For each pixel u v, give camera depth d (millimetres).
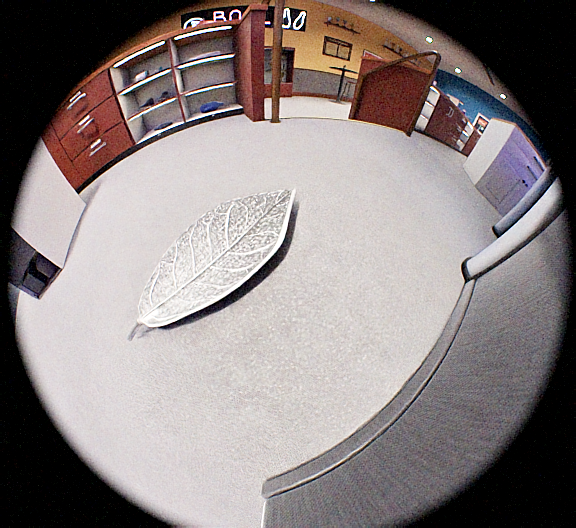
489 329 118
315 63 2124
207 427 164
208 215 295
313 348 237
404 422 124
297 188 392
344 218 356
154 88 425
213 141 544
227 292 230
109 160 508
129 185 422
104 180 487
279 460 146
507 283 126
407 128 913
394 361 227
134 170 480
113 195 402
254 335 241
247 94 571
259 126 629
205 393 192
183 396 183
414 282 295
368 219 361
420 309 269
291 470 136
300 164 450
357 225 349
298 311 262
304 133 593
